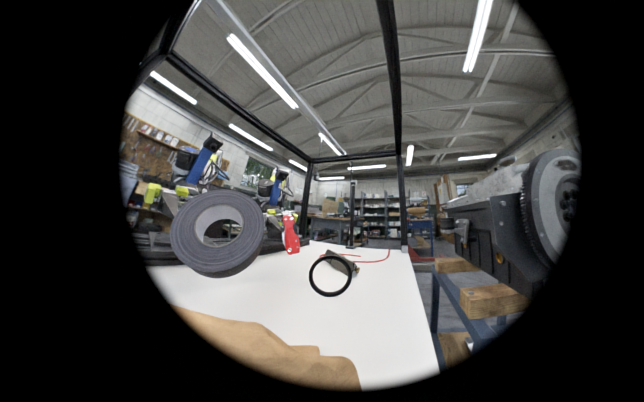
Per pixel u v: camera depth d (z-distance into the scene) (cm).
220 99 48.4
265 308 17.8
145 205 112.8
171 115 177.2
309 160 114.1
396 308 21.1
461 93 296.8
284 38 213.8
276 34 202.2
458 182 498.9
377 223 555.2
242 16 153.0
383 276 38.2
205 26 137.3
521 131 269.3
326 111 417.7
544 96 156.2
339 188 682.6
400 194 82.9
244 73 244.9
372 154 101.6
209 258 12.0
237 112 57.3
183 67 30.1
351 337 13.8
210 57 185.5
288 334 13.0
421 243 265.3
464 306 23.2
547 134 183.1
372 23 220.7
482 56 192.3
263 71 161.9
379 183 623.0
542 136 196.8
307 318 17.5
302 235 93.4
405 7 175.2
